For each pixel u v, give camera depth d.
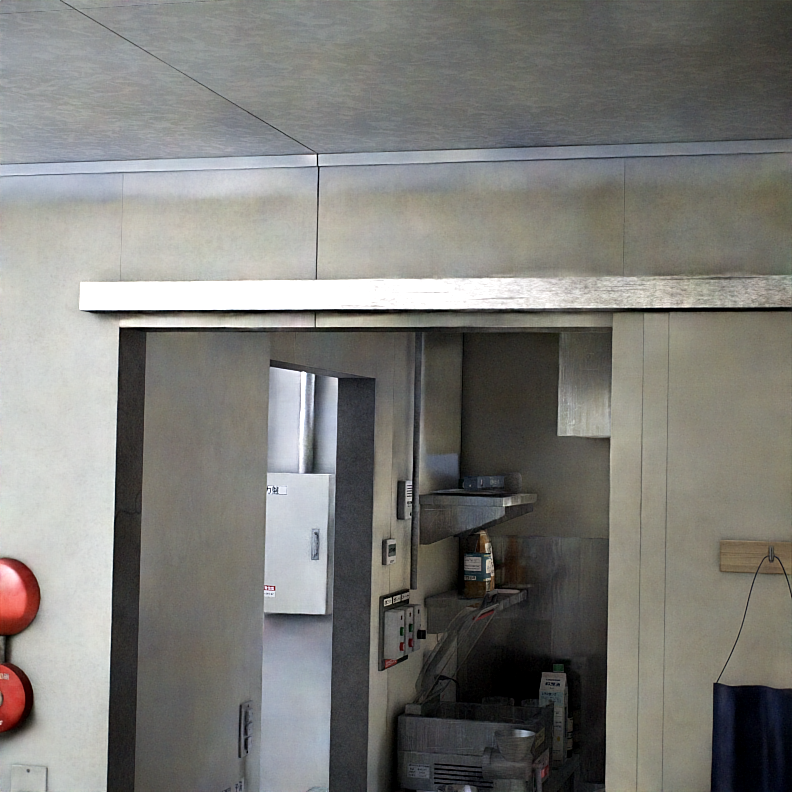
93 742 2.794
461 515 5.036
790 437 2.447
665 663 2.485
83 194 2.842
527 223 2.620
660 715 2.484
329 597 5.635
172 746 3.186
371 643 4.559
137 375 2.889
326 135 2.558
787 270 2.503
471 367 5.631
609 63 2.050
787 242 2.505
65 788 2.805
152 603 3.084
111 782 2.803
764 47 1.954
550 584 5.522
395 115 2.395
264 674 5.796
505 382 5.595
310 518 5.625
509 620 5.557
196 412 3.287
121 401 2.826
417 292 2.606
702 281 2.481
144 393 2.920
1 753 2.842
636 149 2.567
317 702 5.736
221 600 3.433
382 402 4.643
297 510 5.640
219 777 3.433
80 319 2.833
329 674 5.728
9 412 2.864
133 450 2.876
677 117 2.367
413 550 4.888
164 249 2.795
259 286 2.681
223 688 3.450
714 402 2.480
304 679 5.753
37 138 2.634
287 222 2.734
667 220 2.557
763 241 2.515
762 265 2.514
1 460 2.865
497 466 5.591
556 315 2.600
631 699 2.497
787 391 2.451
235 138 2.598
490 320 2.630
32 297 2.861
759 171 2.521
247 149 2.692
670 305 2.493
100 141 2.648
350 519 4.582
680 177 2.554
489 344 5.616
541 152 2.610
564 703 5.241
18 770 2.822
